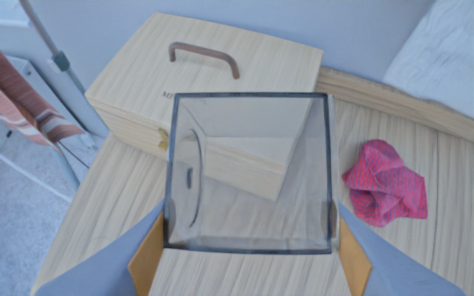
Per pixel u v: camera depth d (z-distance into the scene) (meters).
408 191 0.398
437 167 0.453
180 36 0.422
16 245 1.198
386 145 0.464
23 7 0.419
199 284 0.369
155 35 0.426
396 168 0.427
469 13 0.177
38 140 0.522
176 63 0.393
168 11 0.515
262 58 0.394
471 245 0.375
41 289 0.066
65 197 1.268
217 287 0.367
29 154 1.480
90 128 1.294
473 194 0.420
